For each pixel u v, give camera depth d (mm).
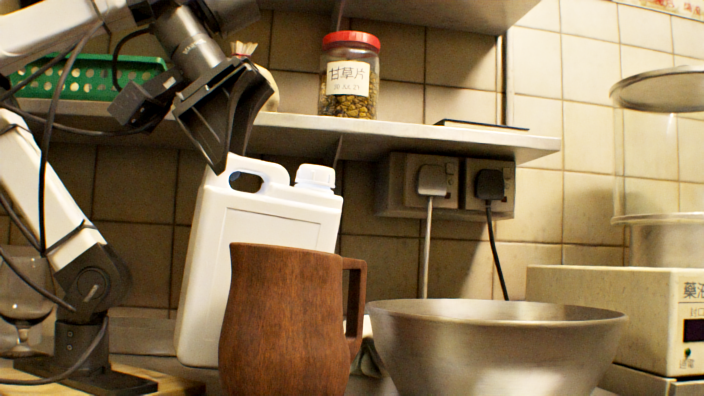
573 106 1196
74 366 564
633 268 766
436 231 1121
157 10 658
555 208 1169
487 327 554
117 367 715
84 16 637
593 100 1205
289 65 1096
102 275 605
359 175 1103
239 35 1083
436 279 1114
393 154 983
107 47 1039
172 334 876
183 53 647
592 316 745
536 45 1191
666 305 688
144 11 679
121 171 1027
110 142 997
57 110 782
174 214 1040
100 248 614
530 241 1155
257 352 513
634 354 744
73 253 609
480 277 1130
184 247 1037
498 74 1170
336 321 552
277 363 510
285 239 657
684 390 659
